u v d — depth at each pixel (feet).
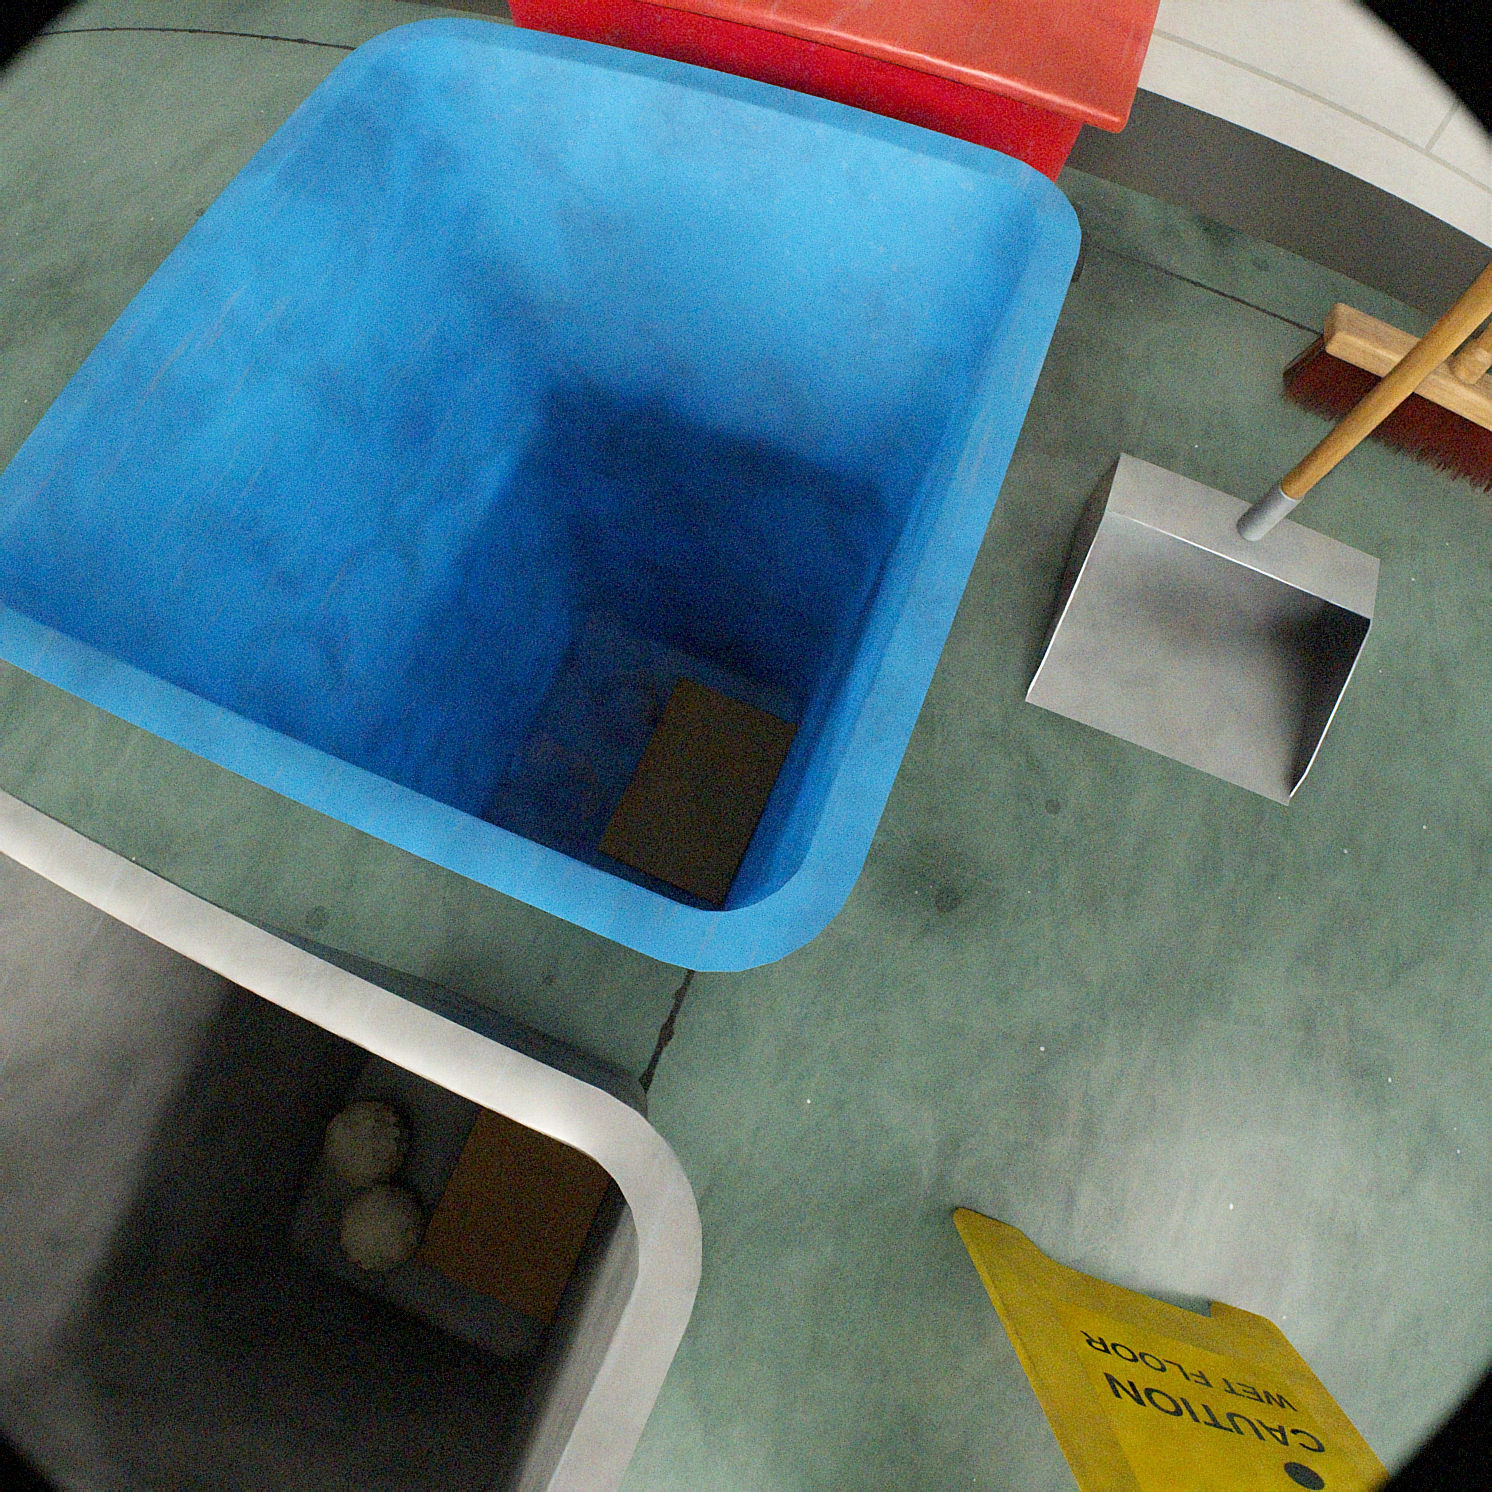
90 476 0.963
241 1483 1.271
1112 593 2.743
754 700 2.615
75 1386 1.283
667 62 1.090
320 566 1.444
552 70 1.114
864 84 1.176
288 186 1.063
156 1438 1.271
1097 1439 1.352
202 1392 1.459
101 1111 1.351
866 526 1.766
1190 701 2.636
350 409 1.366
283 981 0.740
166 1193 1.605
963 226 1.108
